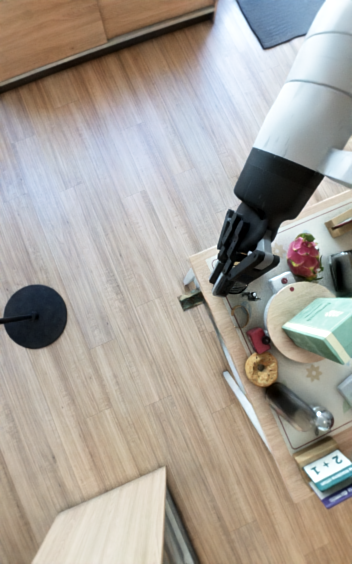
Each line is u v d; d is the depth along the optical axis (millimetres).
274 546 1212
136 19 1301
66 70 1417
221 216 1360
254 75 1444
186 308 939
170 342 1291
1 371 1256
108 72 1422
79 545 957
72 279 1308
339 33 128
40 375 1260
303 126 154
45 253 1317
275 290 518
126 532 932
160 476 1170
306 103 149
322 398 524
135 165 1374
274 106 170
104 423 1246
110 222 1341
